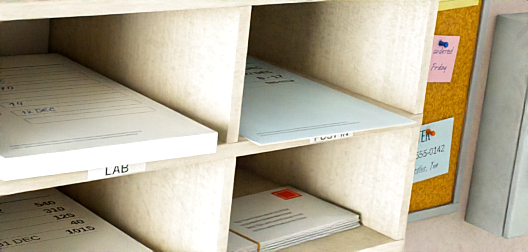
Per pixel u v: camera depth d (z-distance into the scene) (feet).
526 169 6.224
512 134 6.195
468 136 6.224
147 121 3.661
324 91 4.445
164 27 3.913
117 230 4.113
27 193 4.358
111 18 4.132
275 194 4.627
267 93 4.335
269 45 4.826
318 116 4.118
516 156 6.199
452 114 6.115
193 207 3.896
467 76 6.110
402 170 4.358
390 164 4.399
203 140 3.602
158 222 4.049
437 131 6.063
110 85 4.005
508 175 6.241
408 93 4.298
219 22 3.701
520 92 6.131
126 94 3.921
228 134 3.732
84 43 4.273
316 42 4.623
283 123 3.995
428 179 6.132
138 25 4.019
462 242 6.547
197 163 3.856
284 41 4.758
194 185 3.880
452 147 6.189
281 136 3.853
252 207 4.468
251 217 4.369
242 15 3.636
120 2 3.329
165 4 3.432
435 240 6.383
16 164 3.233
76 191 4.414
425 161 6.066
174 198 3.968
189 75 3.840
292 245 4.268
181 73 3.870
